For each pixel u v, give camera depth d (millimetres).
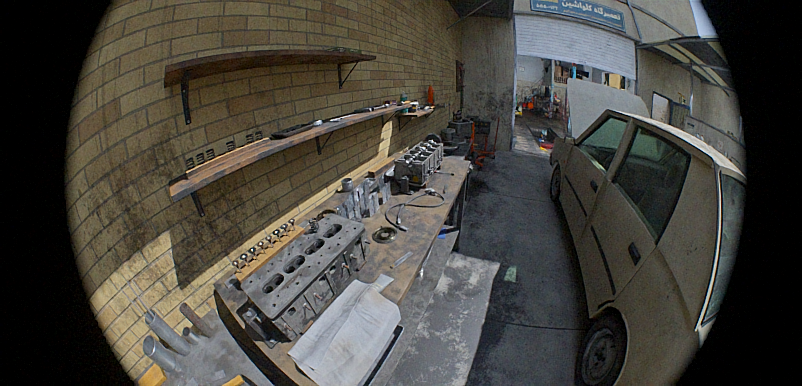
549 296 1235
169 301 312
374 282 602
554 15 2753
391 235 835
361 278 632
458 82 3813
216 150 553
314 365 329
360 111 1174
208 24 376
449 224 1942
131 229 221
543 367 734
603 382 300
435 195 1115
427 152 1282
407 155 1248
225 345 356
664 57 1445
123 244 174
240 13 474
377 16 1268
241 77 586
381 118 1573
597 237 1028
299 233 766
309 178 1020
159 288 286
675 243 292
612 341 463
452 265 1717
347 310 498
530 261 1620
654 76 1916
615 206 884
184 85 378
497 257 1738
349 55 847
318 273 491
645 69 2025
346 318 470
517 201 2572
